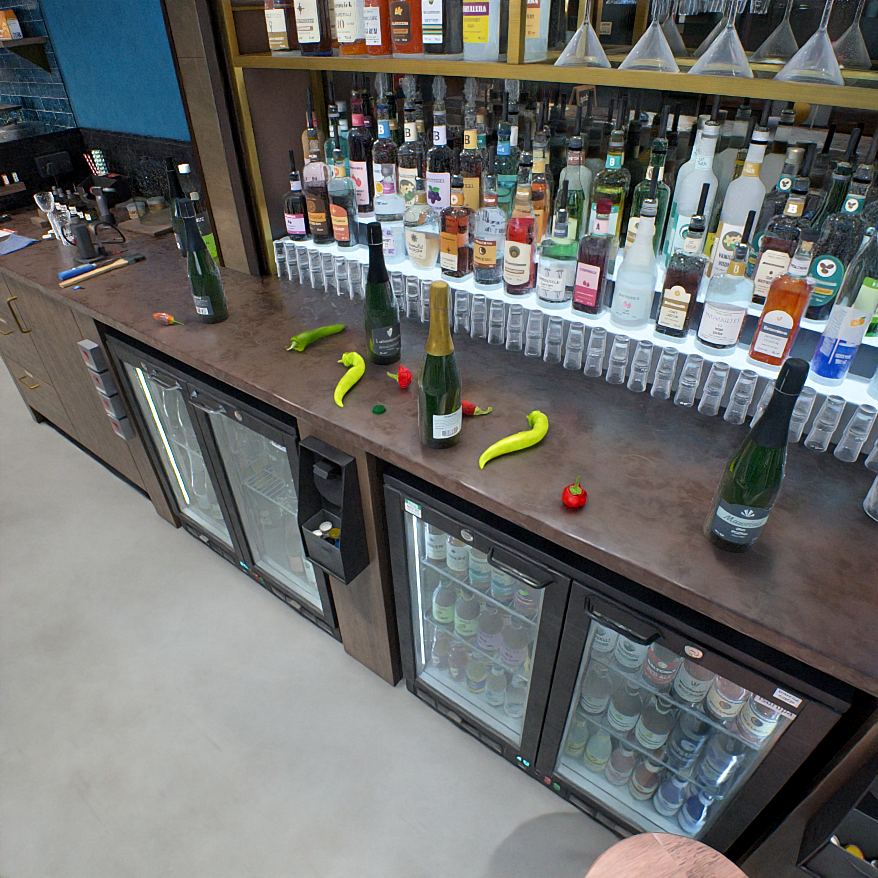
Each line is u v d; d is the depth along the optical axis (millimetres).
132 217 2411
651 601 981
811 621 806
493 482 1056
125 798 1571
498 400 1264
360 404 1264
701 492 1022
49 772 1625
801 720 886
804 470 1061
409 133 1497
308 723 1740
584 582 1043
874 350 1084
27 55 2546
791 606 828
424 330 1530
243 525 1928
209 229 1938
